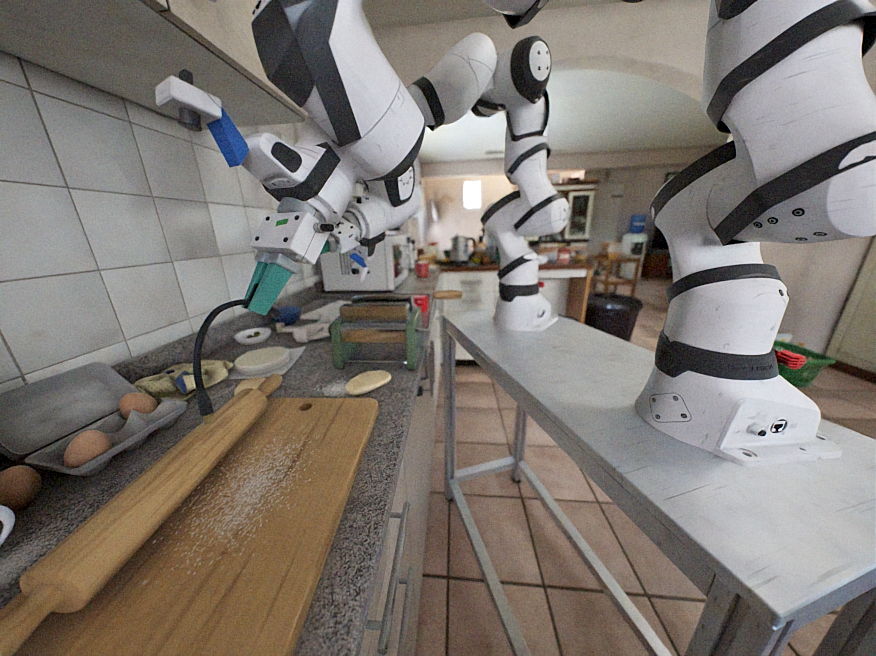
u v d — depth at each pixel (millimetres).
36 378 467
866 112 250
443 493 1335
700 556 277
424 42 1950
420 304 1078
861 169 239
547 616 902
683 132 4511
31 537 312
